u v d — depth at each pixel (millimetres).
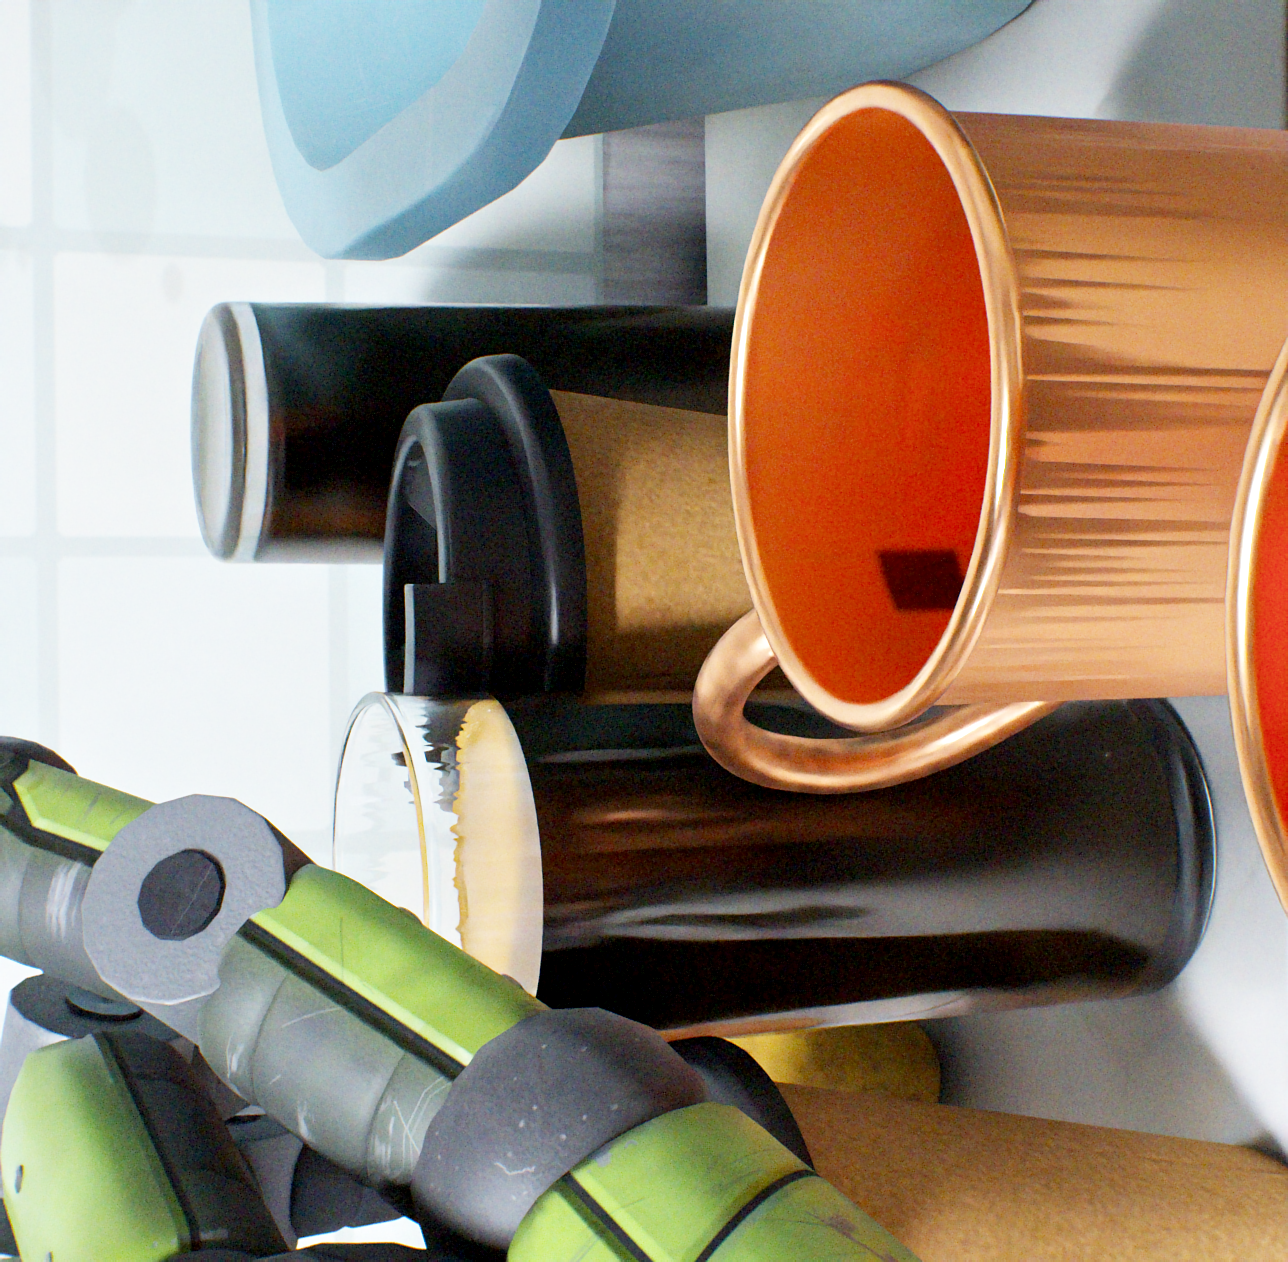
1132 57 429
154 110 594
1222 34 403
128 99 591
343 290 611
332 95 534
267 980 174
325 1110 172
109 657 592
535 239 628
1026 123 295
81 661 590
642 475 433
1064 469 275
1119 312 277
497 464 427
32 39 583
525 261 627
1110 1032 443
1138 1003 434
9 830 188
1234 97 400
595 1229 155
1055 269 275
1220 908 409
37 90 584
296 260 607
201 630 600
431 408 442
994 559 273
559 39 370
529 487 421
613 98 456
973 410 352
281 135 533
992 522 271
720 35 422
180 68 596
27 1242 182
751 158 591
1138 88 427
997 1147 364
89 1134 180
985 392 352
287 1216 236
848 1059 474
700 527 433
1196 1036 417
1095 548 280
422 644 411
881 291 341
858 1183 344
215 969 177
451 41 545
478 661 415
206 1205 170
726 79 460
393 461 472
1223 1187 378
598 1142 161
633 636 425
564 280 631
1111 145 293
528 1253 157
